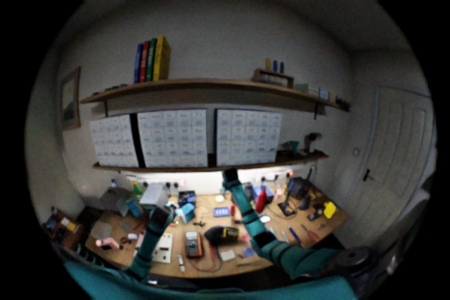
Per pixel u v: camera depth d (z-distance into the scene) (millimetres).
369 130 705
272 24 525
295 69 671
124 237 356
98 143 407
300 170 991
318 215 590
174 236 479
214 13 446
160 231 274
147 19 356
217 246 453
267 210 706
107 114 511
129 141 458
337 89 795
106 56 365
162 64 425
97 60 343
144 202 514
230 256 399
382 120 525
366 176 726
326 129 908
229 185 453
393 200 310
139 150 524
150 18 360
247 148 595
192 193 753
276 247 233
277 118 573
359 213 708
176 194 812
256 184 924
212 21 471
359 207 734
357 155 869
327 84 757
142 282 137
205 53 548
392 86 300
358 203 766
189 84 475
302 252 157
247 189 747
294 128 824
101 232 303
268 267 798
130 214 528
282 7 462
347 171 1004
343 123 950
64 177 398
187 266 332
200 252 398
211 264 361
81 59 256
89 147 526
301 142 883
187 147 532
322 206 665
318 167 1052
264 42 574
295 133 841
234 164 611
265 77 660
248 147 594
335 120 904
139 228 459
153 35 426
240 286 607
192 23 453
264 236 316
